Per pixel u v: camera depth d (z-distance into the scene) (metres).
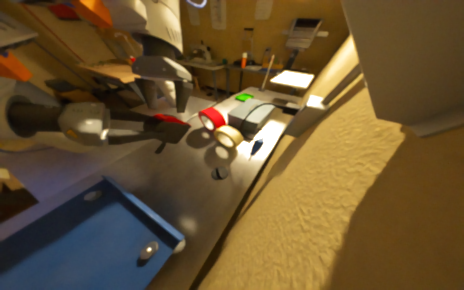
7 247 0.158
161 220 0.184
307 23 1.113
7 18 0.095
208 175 0.334
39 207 0.258
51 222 0.179
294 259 0.075
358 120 0.106
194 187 0.306
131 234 0.174
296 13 1.254
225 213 0.266
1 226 0.231
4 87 0.111
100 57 2.060
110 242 0.166
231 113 0.450
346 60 0.342
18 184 0.699
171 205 0.273
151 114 0.707
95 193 0.205
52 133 0.378
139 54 1.134
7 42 0.080
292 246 0.083
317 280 0.056
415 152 0.052
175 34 0.171
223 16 1.568
